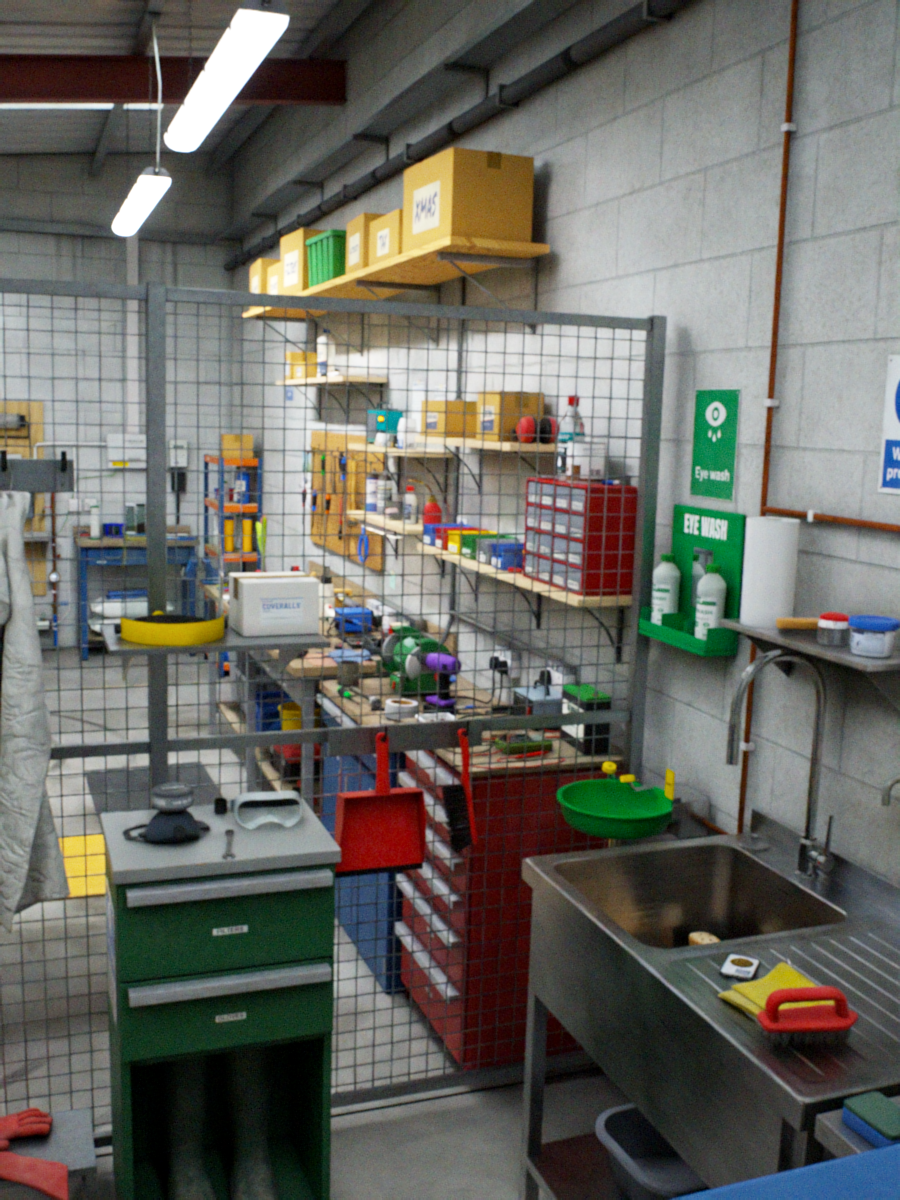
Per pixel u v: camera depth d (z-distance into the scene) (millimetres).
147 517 2691
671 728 3158
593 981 2300
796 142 2587
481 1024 3301
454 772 3283
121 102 5643
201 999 2504
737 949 2182
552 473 3810
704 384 2964
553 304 3769
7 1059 3349
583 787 3080
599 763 3285
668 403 3129
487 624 4364
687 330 3031
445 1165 2945
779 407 2677
